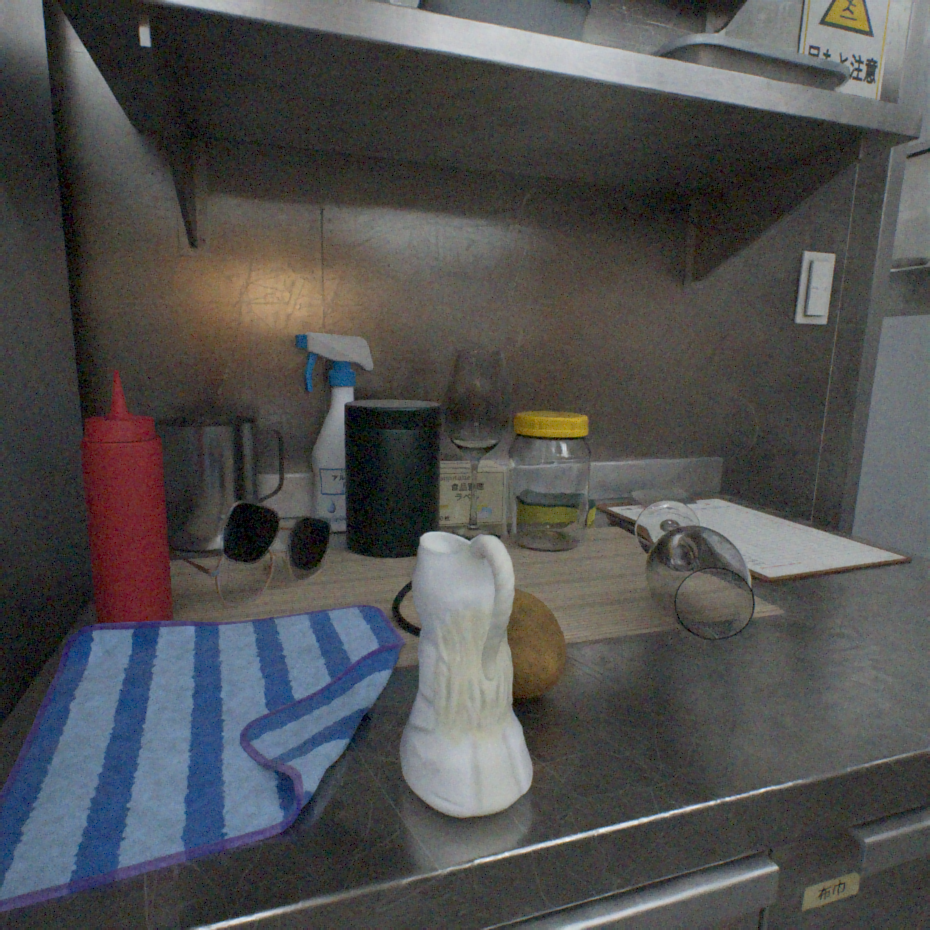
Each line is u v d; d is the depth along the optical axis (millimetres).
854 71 988
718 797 316
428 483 668
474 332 876
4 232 510
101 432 425
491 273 868
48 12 664
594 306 927
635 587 596
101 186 708
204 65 545
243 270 769
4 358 501
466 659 294
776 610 548
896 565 684
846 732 374
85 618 507
